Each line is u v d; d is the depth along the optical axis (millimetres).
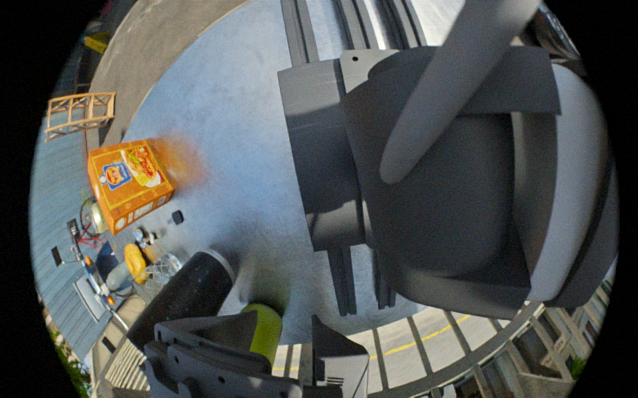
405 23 104
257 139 189
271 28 132
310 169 167
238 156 197
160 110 161
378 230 55
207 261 234
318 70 130
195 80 152
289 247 244
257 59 150
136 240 261
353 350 53
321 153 161
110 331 637
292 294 280
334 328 317
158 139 179
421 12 107
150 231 247
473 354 196
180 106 164
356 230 191
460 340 247
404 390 217
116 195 105
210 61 143
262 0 109
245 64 151
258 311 259
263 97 170
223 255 255
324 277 263
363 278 263
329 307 290
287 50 147
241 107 173
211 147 191
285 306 293
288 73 131
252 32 132
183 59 133
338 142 157
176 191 214
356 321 307
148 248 266
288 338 340
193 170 202
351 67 121
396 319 309
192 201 220
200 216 229
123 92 646
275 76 160
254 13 118
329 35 139
